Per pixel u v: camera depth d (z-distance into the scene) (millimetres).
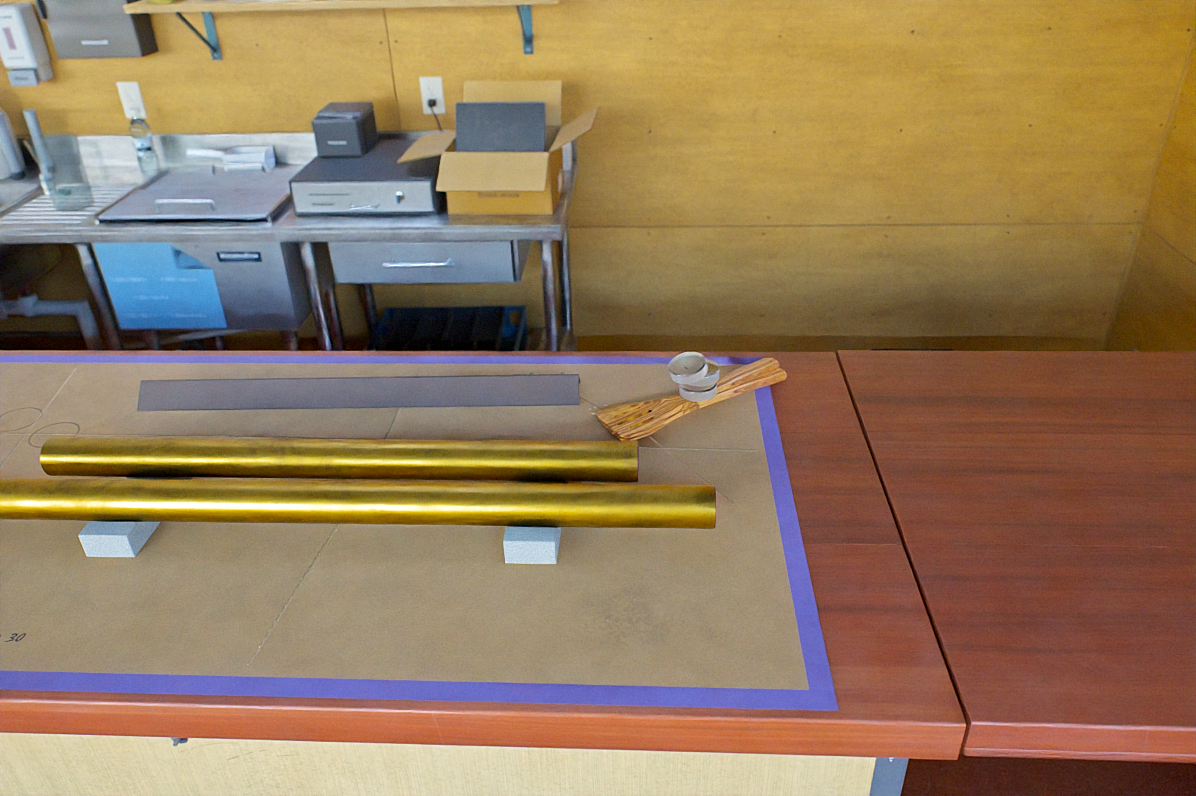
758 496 1151
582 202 3113
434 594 1016
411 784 1115
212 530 1123
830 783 1071
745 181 3045
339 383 1369
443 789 1116
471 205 2582
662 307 3298
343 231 2550
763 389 1374
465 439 1281
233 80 2966
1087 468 1180
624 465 1125
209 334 3177
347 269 2615
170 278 2671
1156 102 2846
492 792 1114
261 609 1003
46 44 2940
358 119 2684
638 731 878
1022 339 3286
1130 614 959
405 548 1084
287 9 2596
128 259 2648
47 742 1111
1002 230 3083
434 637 960
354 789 1126
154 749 1107
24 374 1479
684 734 877
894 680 896
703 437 1269
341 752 1091
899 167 2993
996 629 945
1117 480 1157
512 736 892
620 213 3126
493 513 1057
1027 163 2964
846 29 2786
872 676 901
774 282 3225
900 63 2828
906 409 1312
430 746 1076
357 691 901
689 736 878
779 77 2869
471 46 2872
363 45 2888
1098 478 1161
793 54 2832
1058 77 2824
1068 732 846
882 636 945
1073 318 3233
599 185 3079
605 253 3203
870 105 2897
